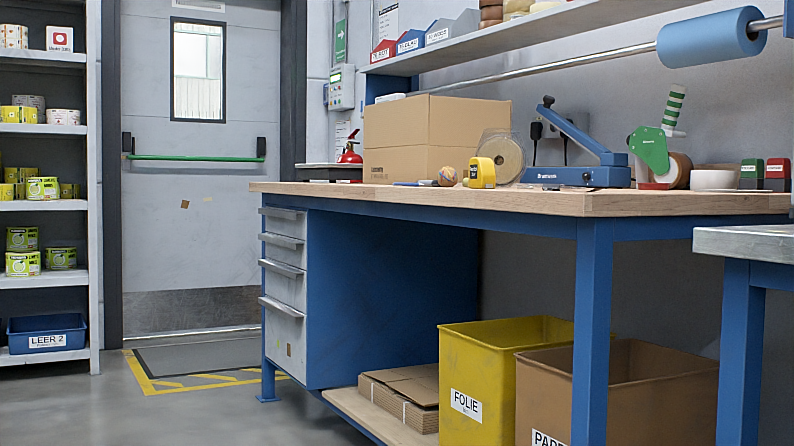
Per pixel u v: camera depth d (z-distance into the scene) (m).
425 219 1.702
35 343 3.120
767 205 1.368
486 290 2.776
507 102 2.205
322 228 2.438
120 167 3.683
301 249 2.469
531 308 2.529
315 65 4.145
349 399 2.378
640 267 2.073
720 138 1.823
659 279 2.010
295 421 2.661
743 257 1.012
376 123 2.382
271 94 4.240
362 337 2.534
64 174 3.543
